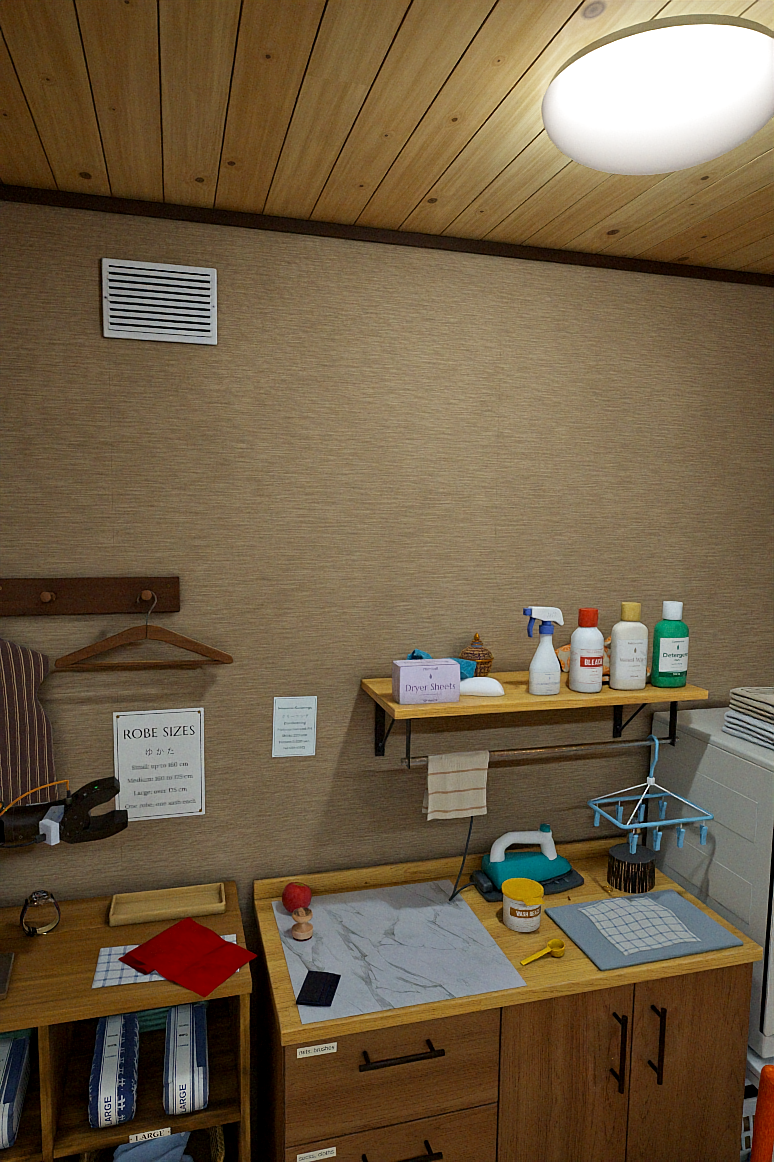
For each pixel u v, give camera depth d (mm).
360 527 1854
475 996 1500
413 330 1838
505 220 1722
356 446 1830
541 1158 1604
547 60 1109
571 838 2111
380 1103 1486
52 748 1663
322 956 1625
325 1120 1457
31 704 1624
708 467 2106
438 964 1602
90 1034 1709
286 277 1744
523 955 1641
